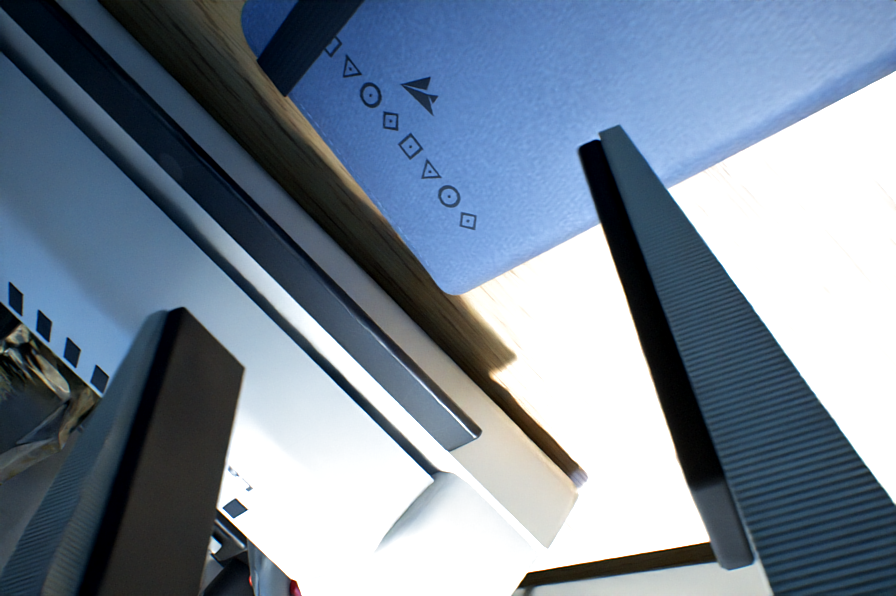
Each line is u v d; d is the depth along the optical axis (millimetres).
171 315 68
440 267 209
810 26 121
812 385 179
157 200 233
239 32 214
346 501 228
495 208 184
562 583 331
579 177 164
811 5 119
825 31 120
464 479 234
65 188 220
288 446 226
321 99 197
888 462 181
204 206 220
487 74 162
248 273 229
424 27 164
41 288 237
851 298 160
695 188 164
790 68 126
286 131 230
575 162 163
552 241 182
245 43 216
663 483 234
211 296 227
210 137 231
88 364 258
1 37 224
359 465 231
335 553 237
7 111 219
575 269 199
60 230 218
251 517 263
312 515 229
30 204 217
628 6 136
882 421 175
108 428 58
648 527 253
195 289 226
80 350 253
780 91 129
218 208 216
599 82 148
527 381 240
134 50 230
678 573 271
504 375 245
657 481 235
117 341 228
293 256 210
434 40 165
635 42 139
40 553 50
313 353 238
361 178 206
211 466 64
